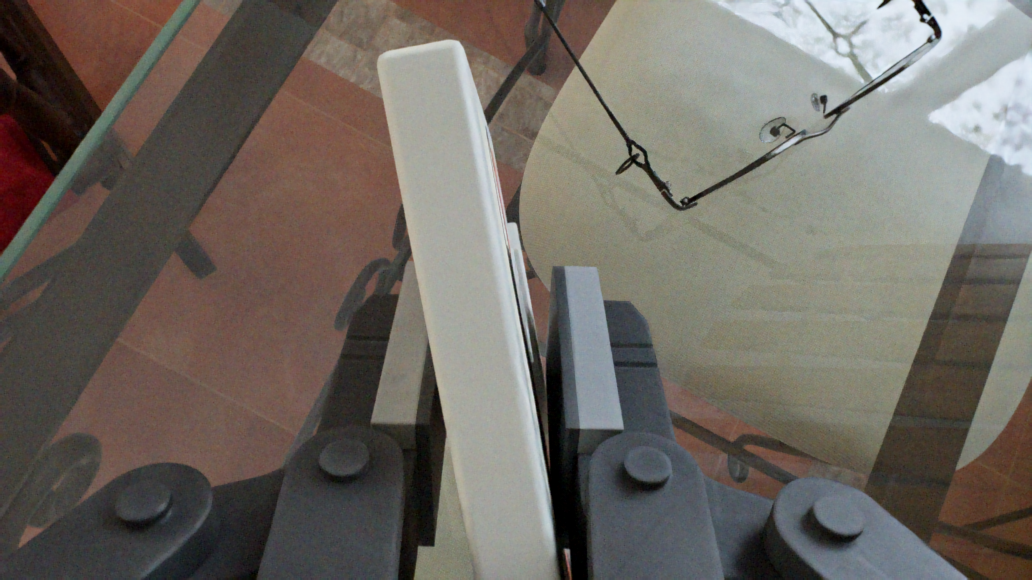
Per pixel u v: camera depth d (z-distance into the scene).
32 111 0.600
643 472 0.077
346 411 0.091
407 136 0.072
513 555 0.075
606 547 0.071
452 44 0.072
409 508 0.082
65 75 0.852
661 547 0.071
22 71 0.721
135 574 0.066
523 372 0.075
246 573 0.073
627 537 0.072
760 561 0.076
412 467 0.084
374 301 0.110
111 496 0.073
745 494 0.083
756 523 0.080
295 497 0.074
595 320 0.102
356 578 0.067
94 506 0.072
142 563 0.067
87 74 1.021
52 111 0.624
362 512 0.073
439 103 0.072
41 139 0.640
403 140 0.073
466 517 0.075
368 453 0.077
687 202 0.260
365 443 0.080
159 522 0.071
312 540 0.070
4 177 0.649
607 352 0.096
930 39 0.284
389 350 0.095
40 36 0.868
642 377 0.099
